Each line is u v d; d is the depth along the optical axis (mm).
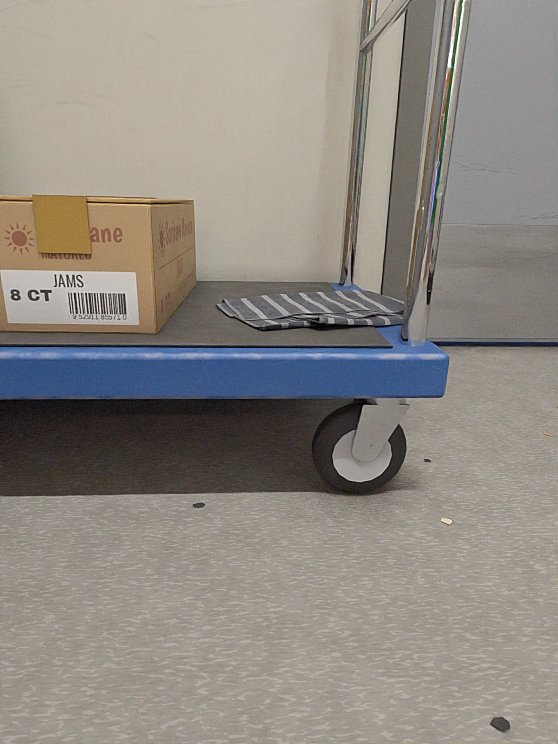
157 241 493
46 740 290
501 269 1061
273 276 884
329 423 514
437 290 1067
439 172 439
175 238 594
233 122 802
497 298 1081
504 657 350
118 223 464
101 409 743
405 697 320
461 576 426
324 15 763
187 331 512
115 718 303
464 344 1135
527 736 298
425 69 789
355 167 762
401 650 354
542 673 339
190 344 467
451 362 1004
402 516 506
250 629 368
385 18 588
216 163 819
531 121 972
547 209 1028
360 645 357
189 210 705
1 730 295
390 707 314
